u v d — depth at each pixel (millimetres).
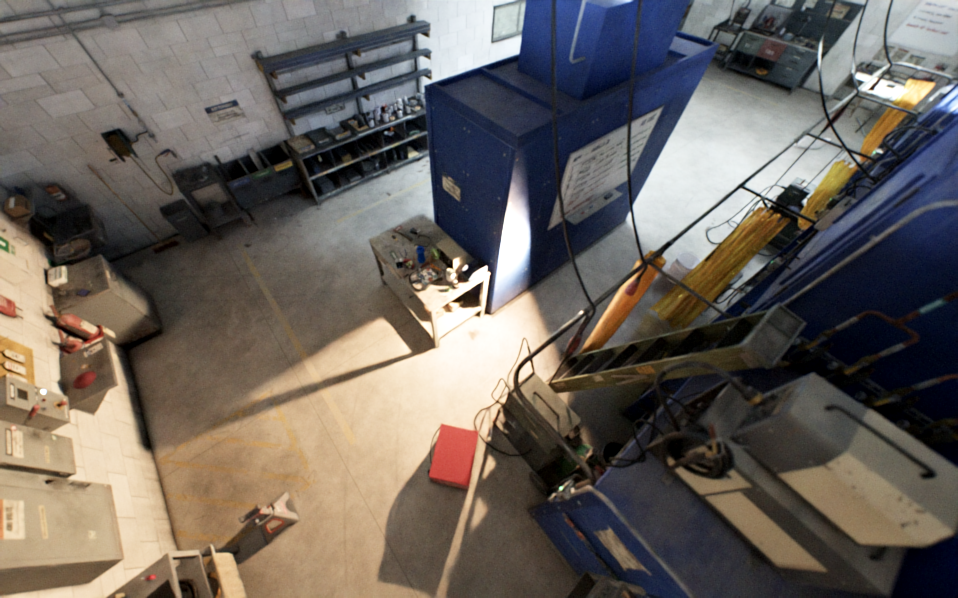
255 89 4645
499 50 6749
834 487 1083
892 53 7150
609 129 3205
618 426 3620
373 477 3314
